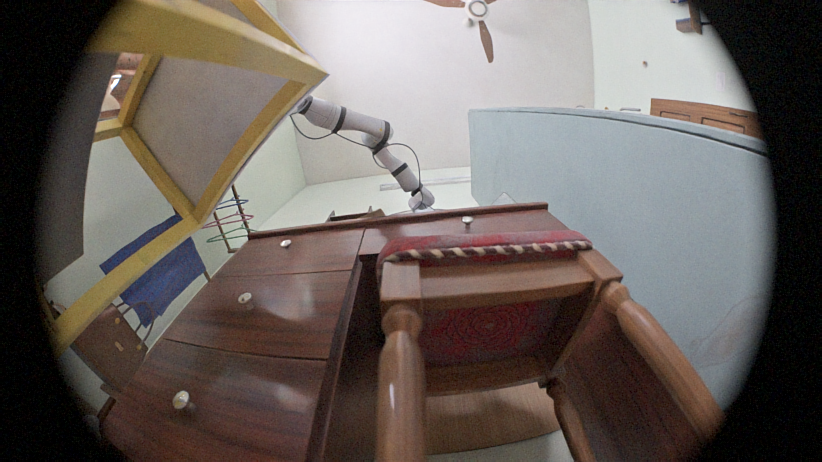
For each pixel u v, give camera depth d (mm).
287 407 229
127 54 481
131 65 549
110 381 343
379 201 2092
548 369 361
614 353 335
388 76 2421
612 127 401
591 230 544
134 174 742
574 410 281
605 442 296
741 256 145
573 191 609
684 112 1134
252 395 239
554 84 2377
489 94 2500
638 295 375
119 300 622
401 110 2612
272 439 190
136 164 750
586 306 281
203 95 340
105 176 579
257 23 267
